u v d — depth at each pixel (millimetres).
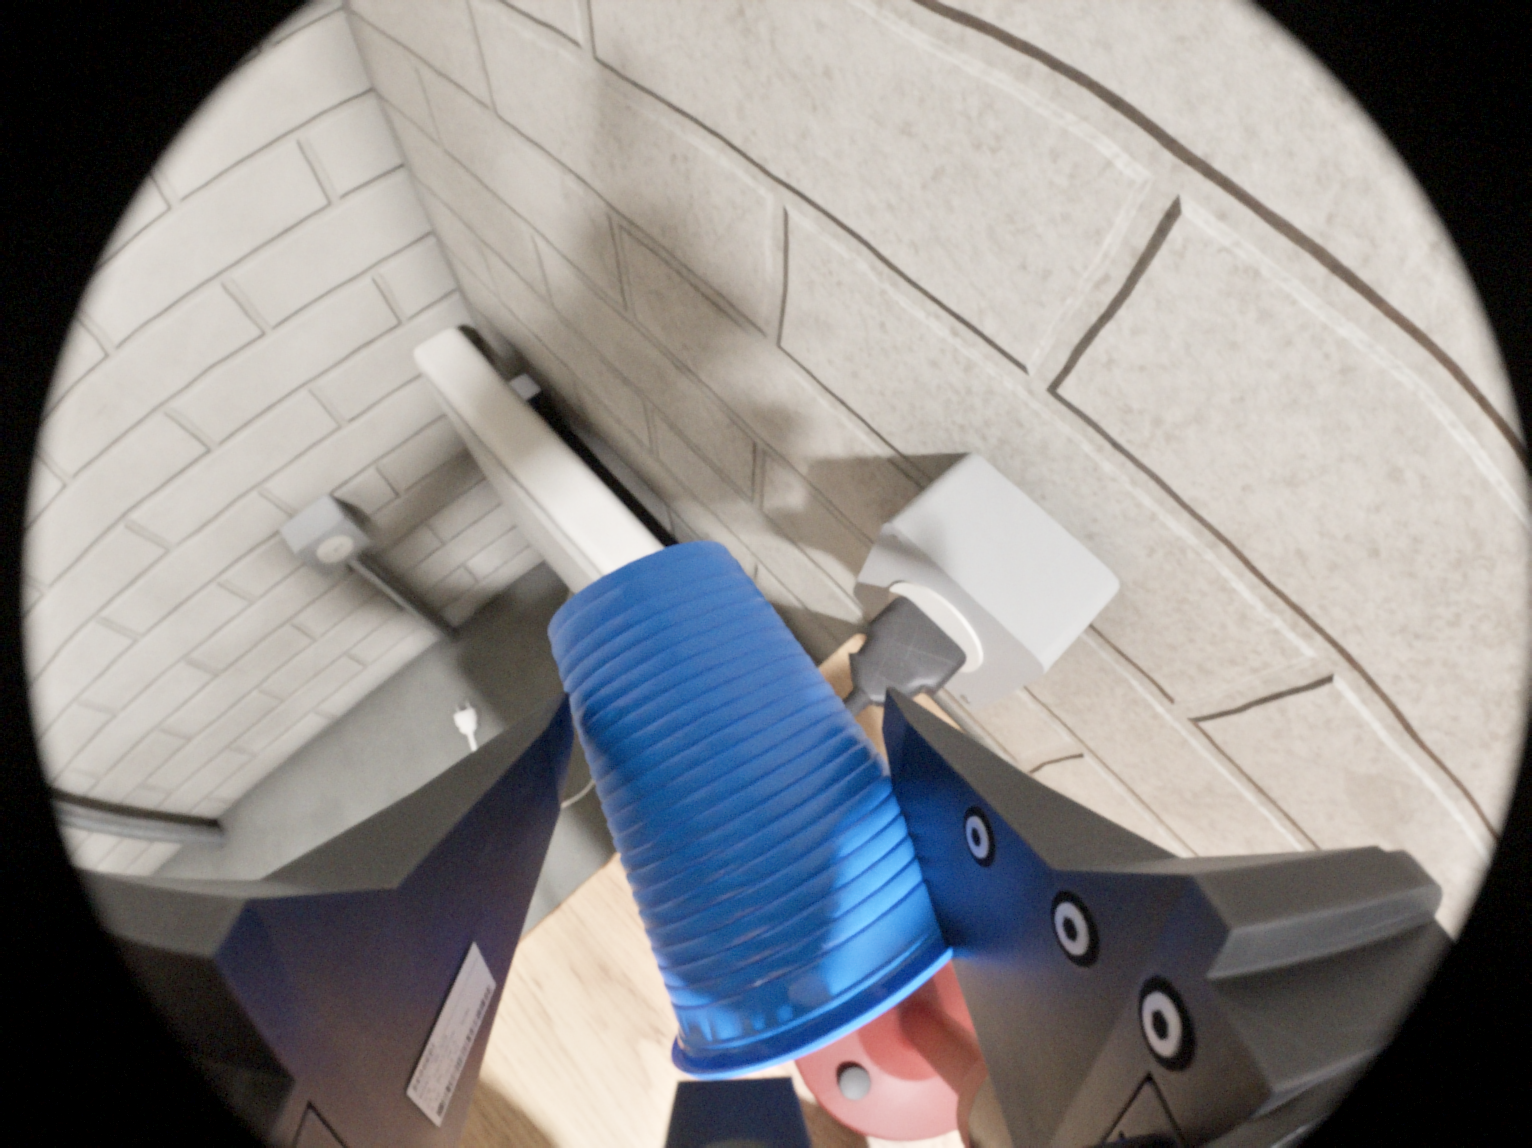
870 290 217
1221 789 242
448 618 1108
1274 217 114
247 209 452
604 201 310
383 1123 61
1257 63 96
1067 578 214
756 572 515
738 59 188
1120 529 201
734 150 219
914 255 192
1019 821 81
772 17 168
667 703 112
